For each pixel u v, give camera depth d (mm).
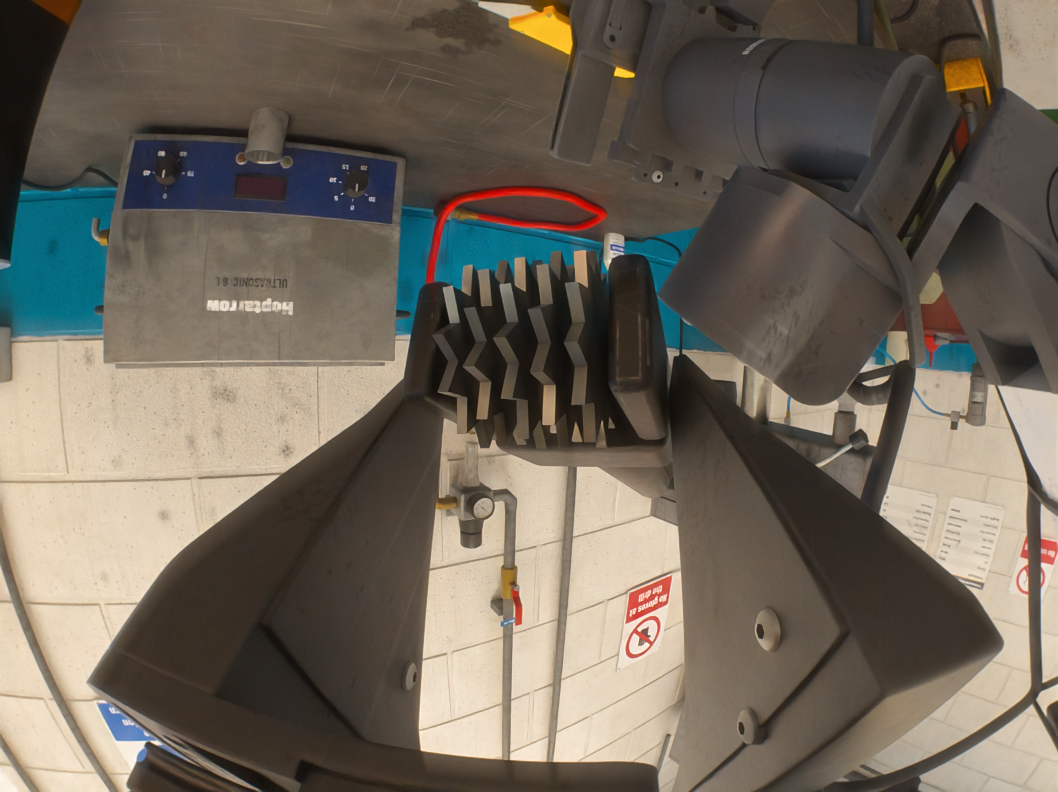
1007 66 155
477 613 891
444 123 413
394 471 72
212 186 359
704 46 140
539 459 119
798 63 102
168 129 332
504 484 896
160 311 348
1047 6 83
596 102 178
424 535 87
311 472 59
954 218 80
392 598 70
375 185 455
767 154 130
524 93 354
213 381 587
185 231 352
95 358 473
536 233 882
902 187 94
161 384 540
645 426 82
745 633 55
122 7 147
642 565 1168
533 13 223
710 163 191
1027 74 149
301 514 52
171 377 548
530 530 944
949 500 1491
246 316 399
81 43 158
